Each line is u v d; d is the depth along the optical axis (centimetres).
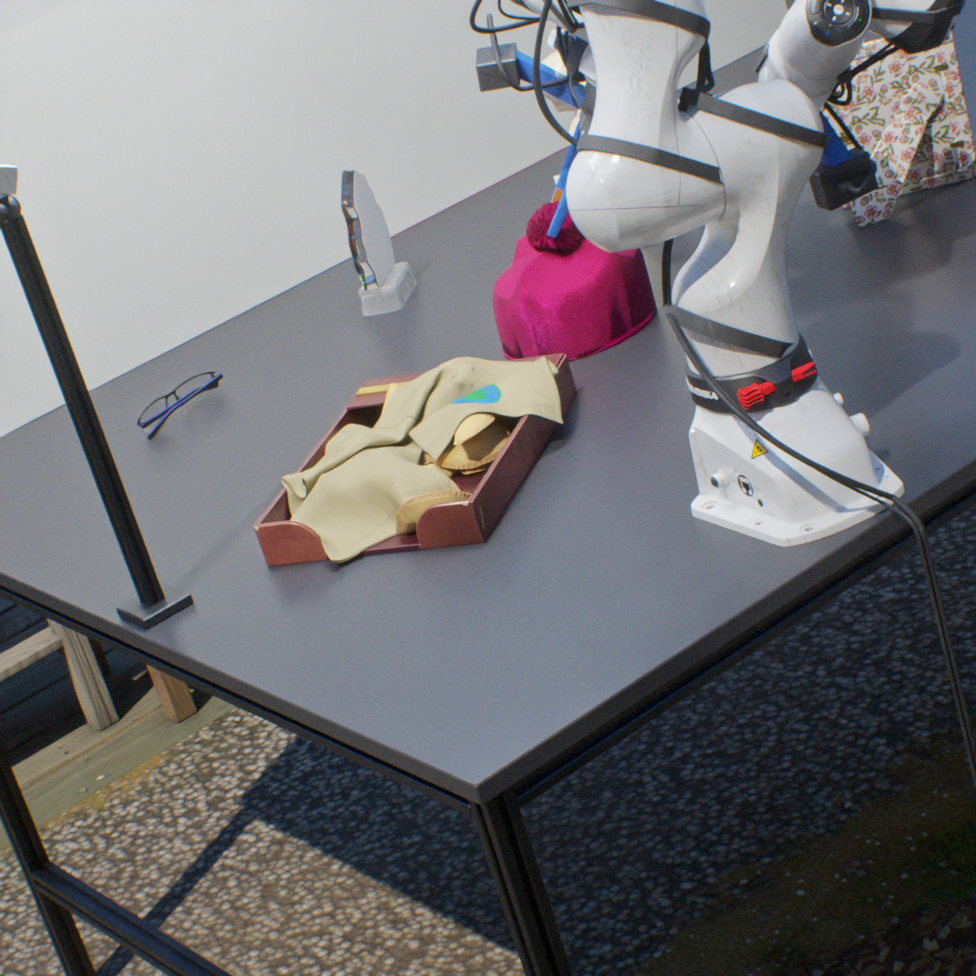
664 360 290.0
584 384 290.1
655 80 233.1
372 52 351.5
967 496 248.3
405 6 353.4
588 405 284.3
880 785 340.1
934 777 338.1
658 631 232.2
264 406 311.9
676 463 263.9
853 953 308.9
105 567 280.5
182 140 336.4
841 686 366.0
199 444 306.4
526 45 366.7
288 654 248.7
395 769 230.9
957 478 245.1
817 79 278.5
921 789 336.4
